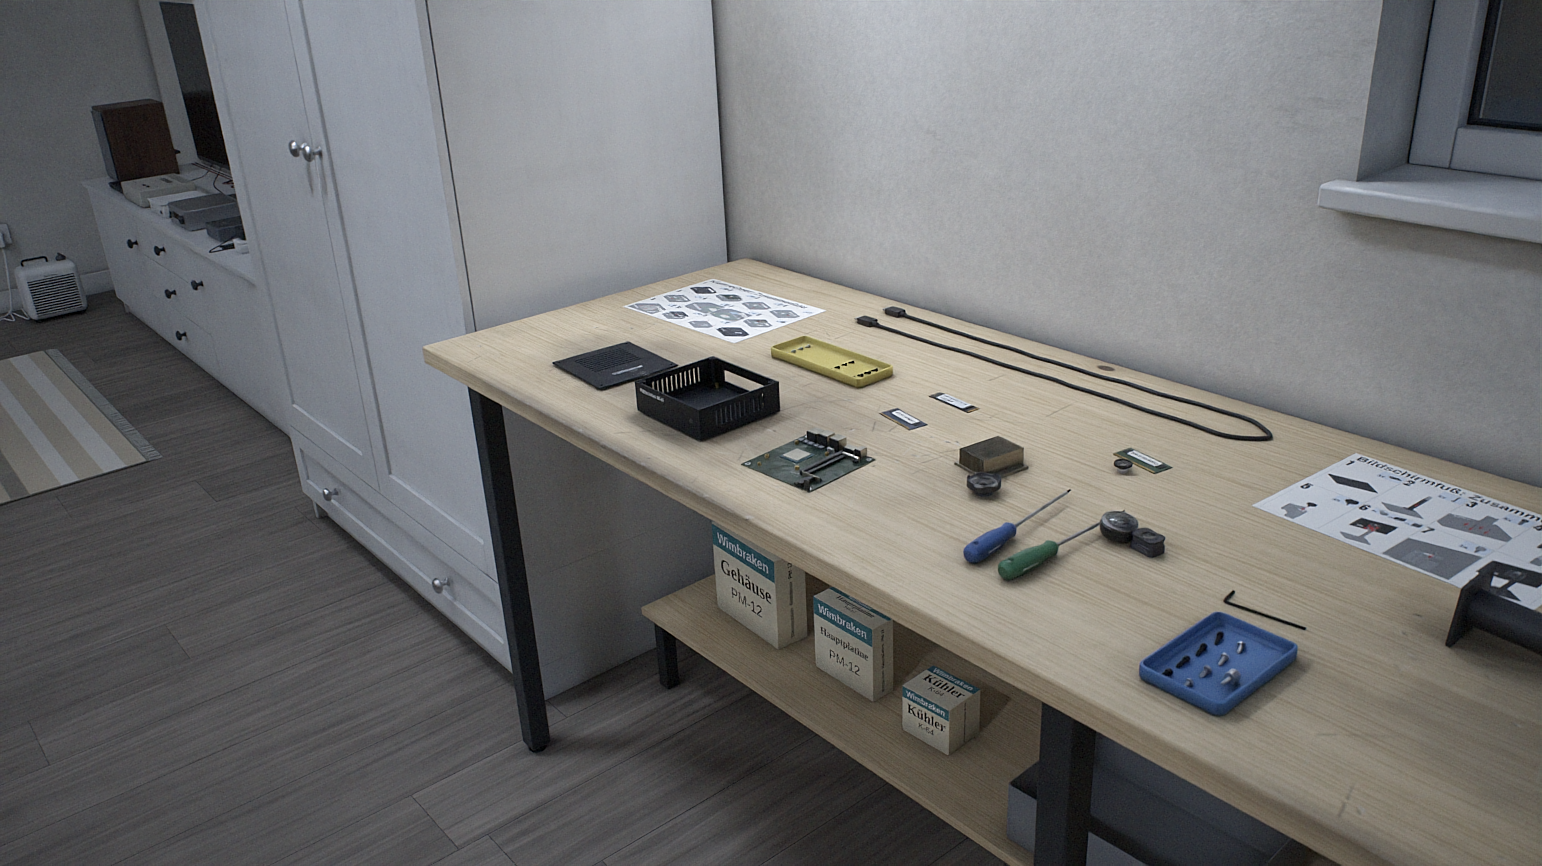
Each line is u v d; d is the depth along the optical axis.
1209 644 1.144
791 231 2.309
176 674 2.648
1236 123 1.565
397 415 2.556
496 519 2.134
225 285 3.744
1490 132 1.457
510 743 2.377
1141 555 1.306
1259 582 1.246
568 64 2.124
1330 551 1.294
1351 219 1.488
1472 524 1.331
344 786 2.285
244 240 3.698
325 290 2.671
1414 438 1.508
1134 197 1.713
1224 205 1.611
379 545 2.886
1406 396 1.500
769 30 2.191
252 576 3.022
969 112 1.894
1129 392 1.711
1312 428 1.575
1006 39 1.800
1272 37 1.496
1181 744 1.023
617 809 2.192
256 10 2.490
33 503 3.462
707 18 2.280
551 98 2.122
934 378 1.793
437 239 2.123
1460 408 1.454
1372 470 1.458
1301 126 1.501
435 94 1.988
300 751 2.386
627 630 2.588
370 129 2.225
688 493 1.509
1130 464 1.479
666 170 2.318
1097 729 1.087
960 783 1.946
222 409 4.048
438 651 2.681
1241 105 1.552
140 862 2.127
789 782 2.235
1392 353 1.498
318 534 3.208
